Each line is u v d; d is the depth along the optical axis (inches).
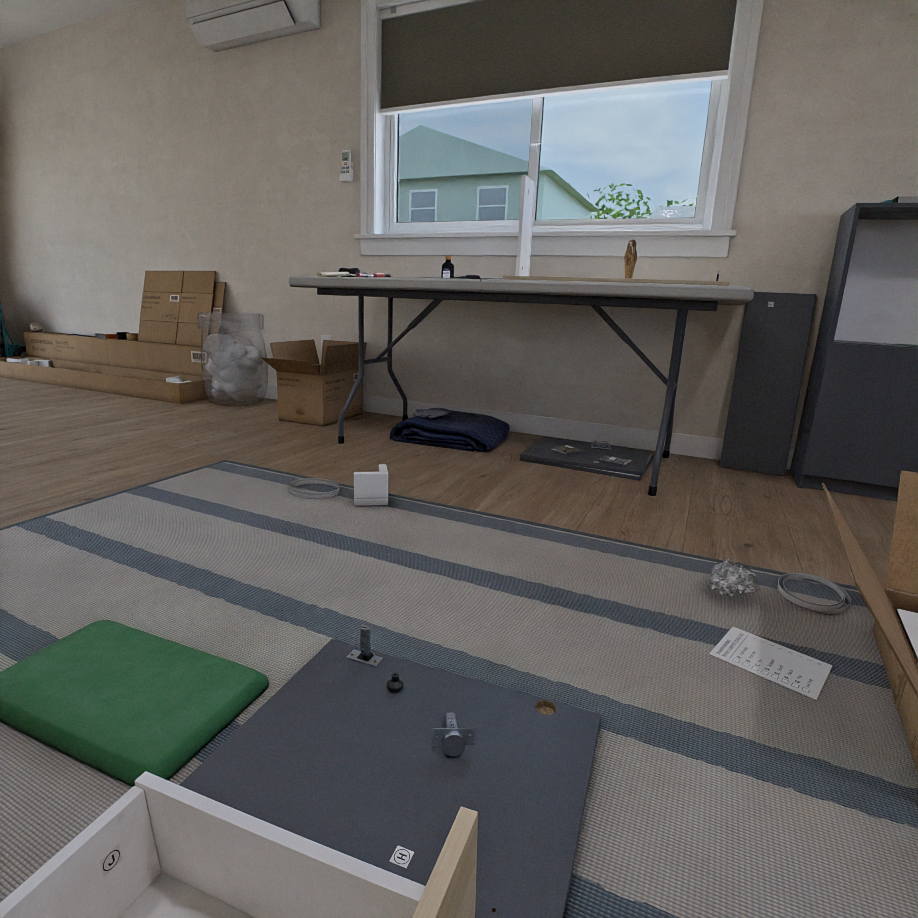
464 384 118.99
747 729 34.77
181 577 50.94
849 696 38.03
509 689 36.92
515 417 115.21
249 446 97.01
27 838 25.64
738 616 48.01
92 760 29.83
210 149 133.11
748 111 86.09
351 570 53.72
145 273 151.70
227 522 63.77
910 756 32.70
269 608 46.54
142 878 22.99
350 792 28.56
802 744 33.59
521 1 97.62
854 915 23.59
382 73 111.88
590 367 106.82
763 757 32.53
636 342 102.16
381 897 18.96
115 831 21.53
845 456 81.44
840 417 80.57
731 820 28.31
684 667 40.83
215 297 141.64
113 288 159.51
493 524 66.37
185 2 117.33
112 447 93.06
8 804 27.32
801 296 88.87
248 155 128.81
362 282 88.46
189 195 139.23
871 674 40.48
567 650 42.45
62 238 164.34
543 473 88.10
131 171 145.92
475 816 18.31
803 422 89.76
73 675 35.44
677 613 48.21
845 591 51.90
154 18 131.24
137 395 137.82
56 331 176.01
